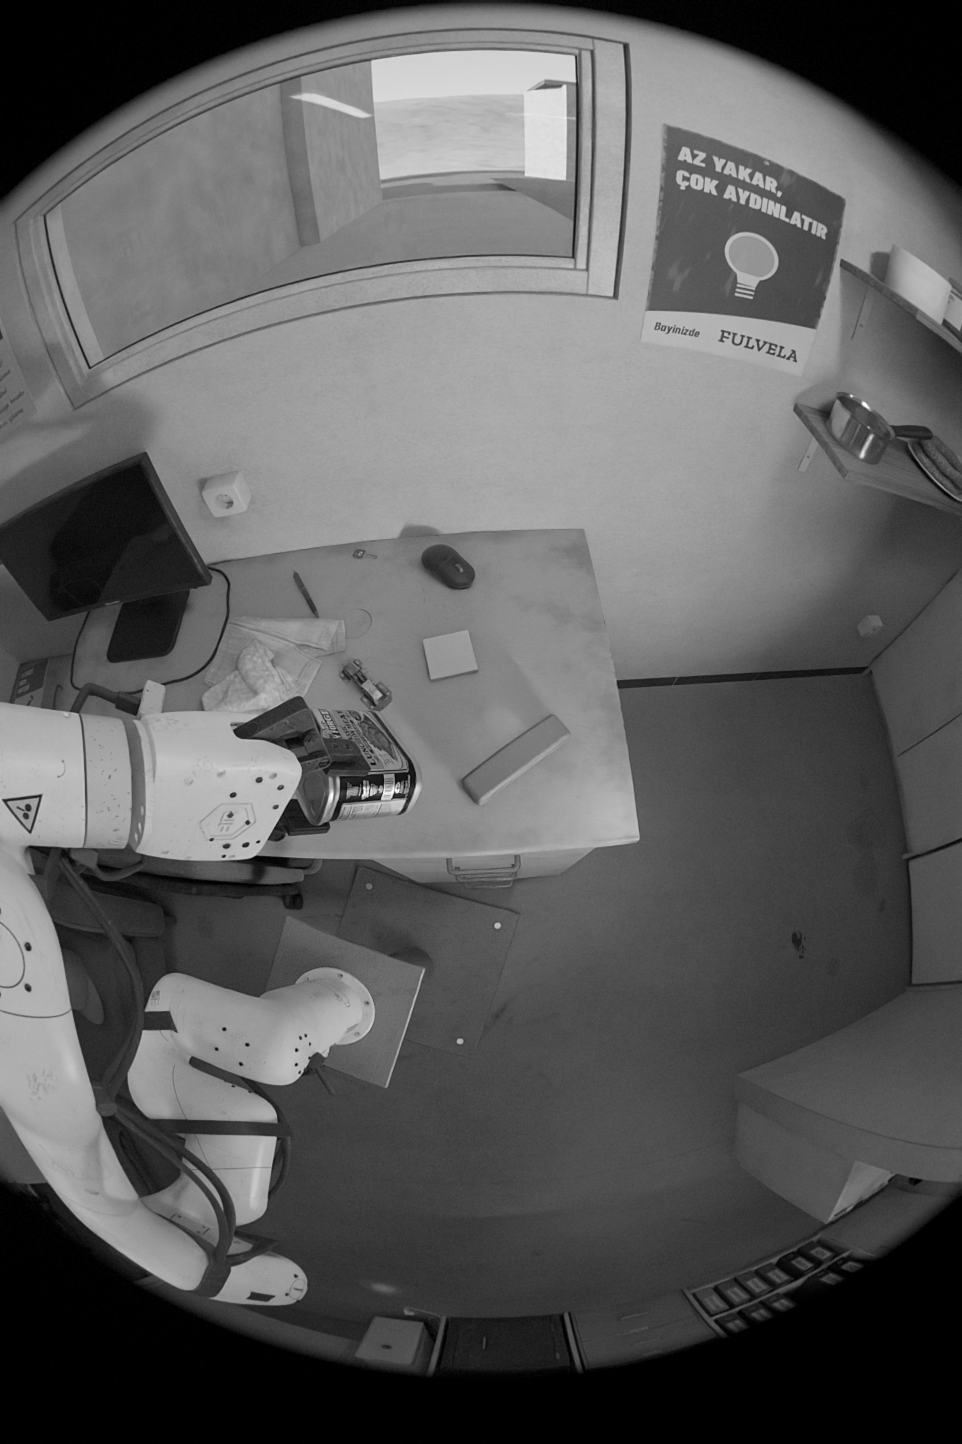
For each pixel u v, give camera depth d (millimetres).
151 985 990
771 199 268
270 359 553
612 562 1057
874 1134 333
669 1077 1070
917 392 503
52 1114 60
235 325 485
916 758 1264
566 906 1341
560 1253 693
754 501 866
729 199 297
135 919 1004
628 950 1273
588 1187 878
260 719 276
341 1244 690
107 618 907
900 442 620
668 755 1529
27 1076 61
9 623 966
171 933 1271
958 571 971
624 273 460
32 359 348
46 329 316
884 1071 580
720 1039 1111
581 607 873
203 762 233
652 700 1612
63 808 167
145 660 851
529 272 474
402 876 1388
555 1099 1065
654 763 1520
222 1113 245
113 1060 130
